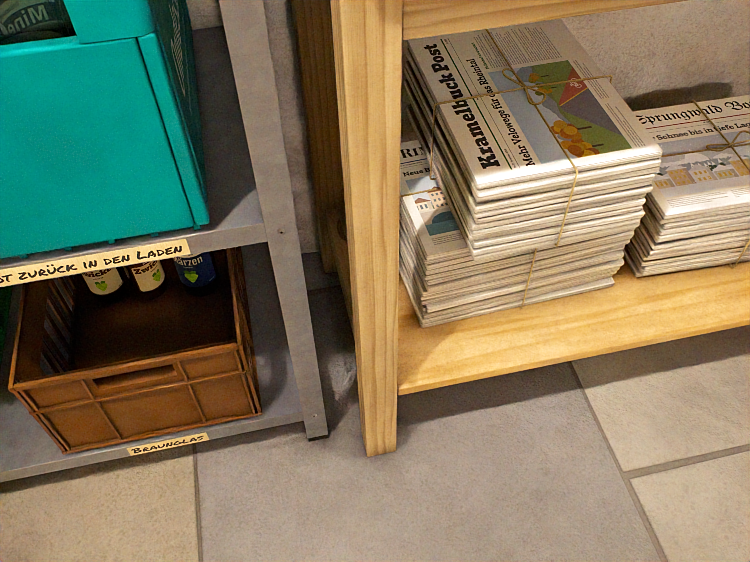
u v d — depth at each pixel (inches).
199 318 46.44
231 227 29.41
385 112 23.94
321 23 38.18
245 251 50.85
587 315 41.74
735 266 43.53
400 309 42.32
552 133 33.41
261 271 49.59
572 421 45.90
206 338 45.38
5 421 42.33
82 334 45.80
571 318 41.62
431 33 22.20
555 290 42.27
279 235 30.21
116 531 41.86
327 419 46.36
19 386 34.73
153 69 23.00
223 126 33.79
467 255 37.18
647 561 40.11
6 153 24.22
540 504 42.38
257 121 25.45
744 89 53.08
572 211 34.36
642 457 44.17
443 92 35.85
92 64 22.41
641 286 43.07
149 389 37.37
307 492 43.16
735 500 42.28
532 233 34.69
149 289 46.56
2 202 25.75
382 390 38.42
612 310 41.94
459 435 45.42
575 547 40.70
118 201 26.89
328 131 43.91
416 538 41.21
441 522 41.79
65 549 41.23
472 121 34.28
